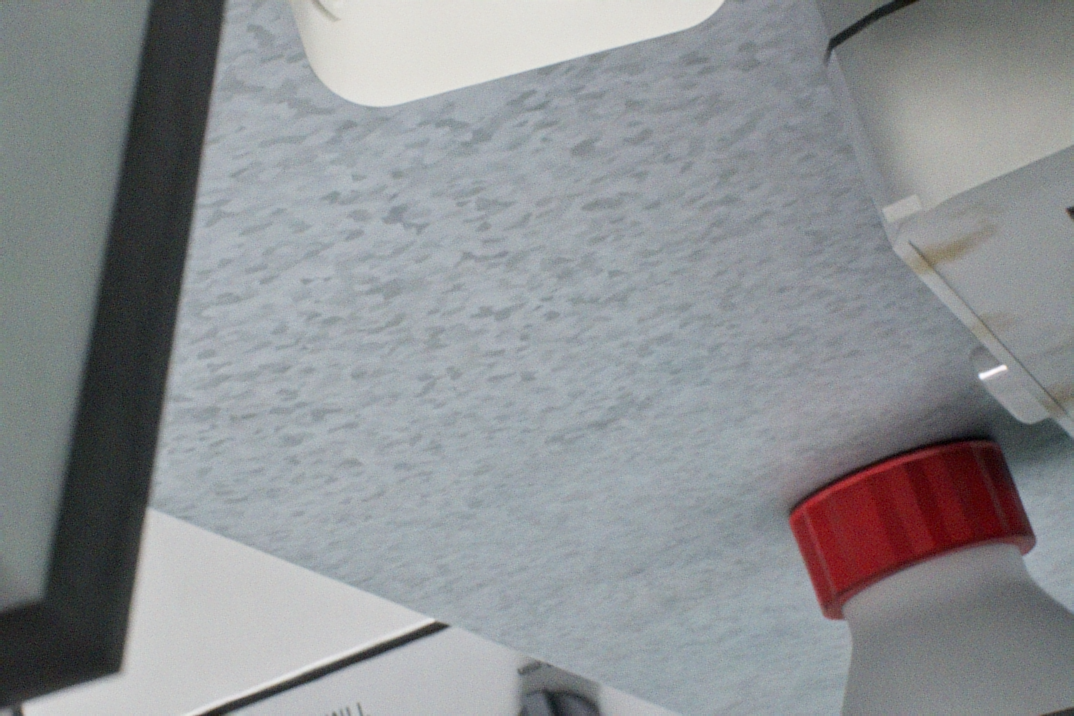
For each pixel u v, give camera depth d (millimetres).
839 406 378
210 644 1237
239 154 239
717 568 449
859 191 298
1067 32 197
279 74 226
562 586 426
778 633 516
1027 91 198
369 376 305
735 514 418
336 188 252
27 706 1256
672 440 368
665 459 376
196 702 1233
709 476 392
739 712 584
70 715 1249
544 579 418
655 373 337
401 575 390
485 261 282
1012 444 432
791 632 519
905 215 200
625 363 330
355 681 1213
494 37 181
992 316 232
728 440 377
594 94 251
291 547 359
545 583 421
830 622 522
